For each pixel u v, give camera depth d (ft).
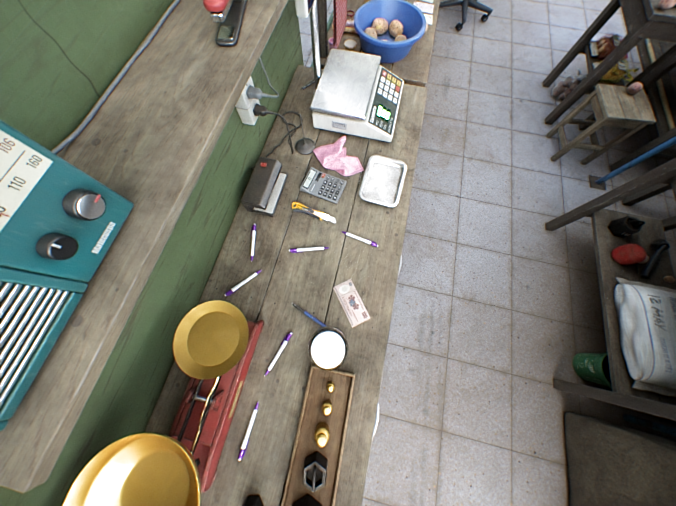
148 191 1.056
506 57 7.905
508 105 7.217
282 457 2.084
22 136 0.640
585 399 4.716
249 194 2.636
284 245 2.718
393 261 2.667
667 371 3.583
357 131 3.079
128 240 0.980
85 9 1.109
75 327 0.870
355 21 3.815
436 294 5.359
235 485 2.019
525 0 8.925
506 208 6.079
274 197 2.869
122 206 0.949
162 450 1.647
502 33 8.299
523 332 5.113
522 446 4.459
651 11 4.540
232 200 2.723
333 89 2.980
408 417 4.593
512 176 6.394
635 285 4.165
